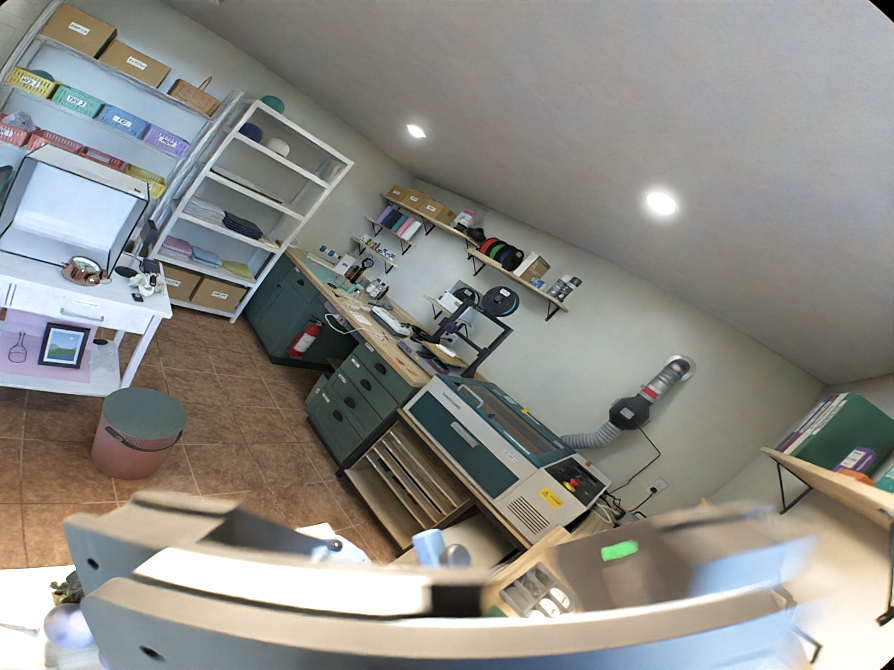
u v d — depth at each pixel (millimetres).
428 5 683
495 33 692
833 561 447
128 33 1318
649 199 1096
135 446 1075
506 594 721
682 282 1634
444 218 2818
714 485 1562
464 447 1563
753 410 1553
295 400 2434
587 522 1361
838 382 1238
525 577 836
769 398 1522
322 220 3104
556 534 1142
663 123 693
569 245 2329
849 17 192
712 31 373
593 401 2019
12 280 733
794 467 675
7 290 749
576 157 1136
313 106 2336
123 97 1592
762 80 403
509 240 2595
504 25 645
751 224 826
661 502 1679
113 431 1031
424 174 2941
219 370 2204
